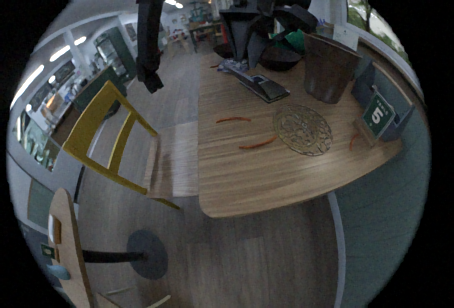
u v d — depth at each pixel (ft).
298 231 2.254
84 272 0.378
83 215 3.261
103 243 2.616
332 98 0.744
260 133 0.768
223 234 2.573
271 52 1.282
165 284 1.977
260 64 1.205
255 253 2.221
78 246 0.532
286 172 0.617
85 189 3.970
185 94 5.663
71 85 6.596
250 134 0.777
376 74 0.578
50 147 4.376
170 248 2.525
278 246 2.194
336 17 0.669
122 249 2.529
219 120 0.857
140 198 3.351
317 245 1.935
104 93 1.220
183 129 2.289
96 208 3.370
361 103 0.731
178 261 2.331
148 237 2.655
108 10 2.927
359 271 0.645
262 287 1.726
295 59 1.104
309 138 0.687
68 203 0.766
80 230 2.872
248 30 0.393
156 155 2.100
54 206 0.787
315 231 2.129
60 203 0.789
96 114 1.122
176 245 2.556
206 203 0.613
